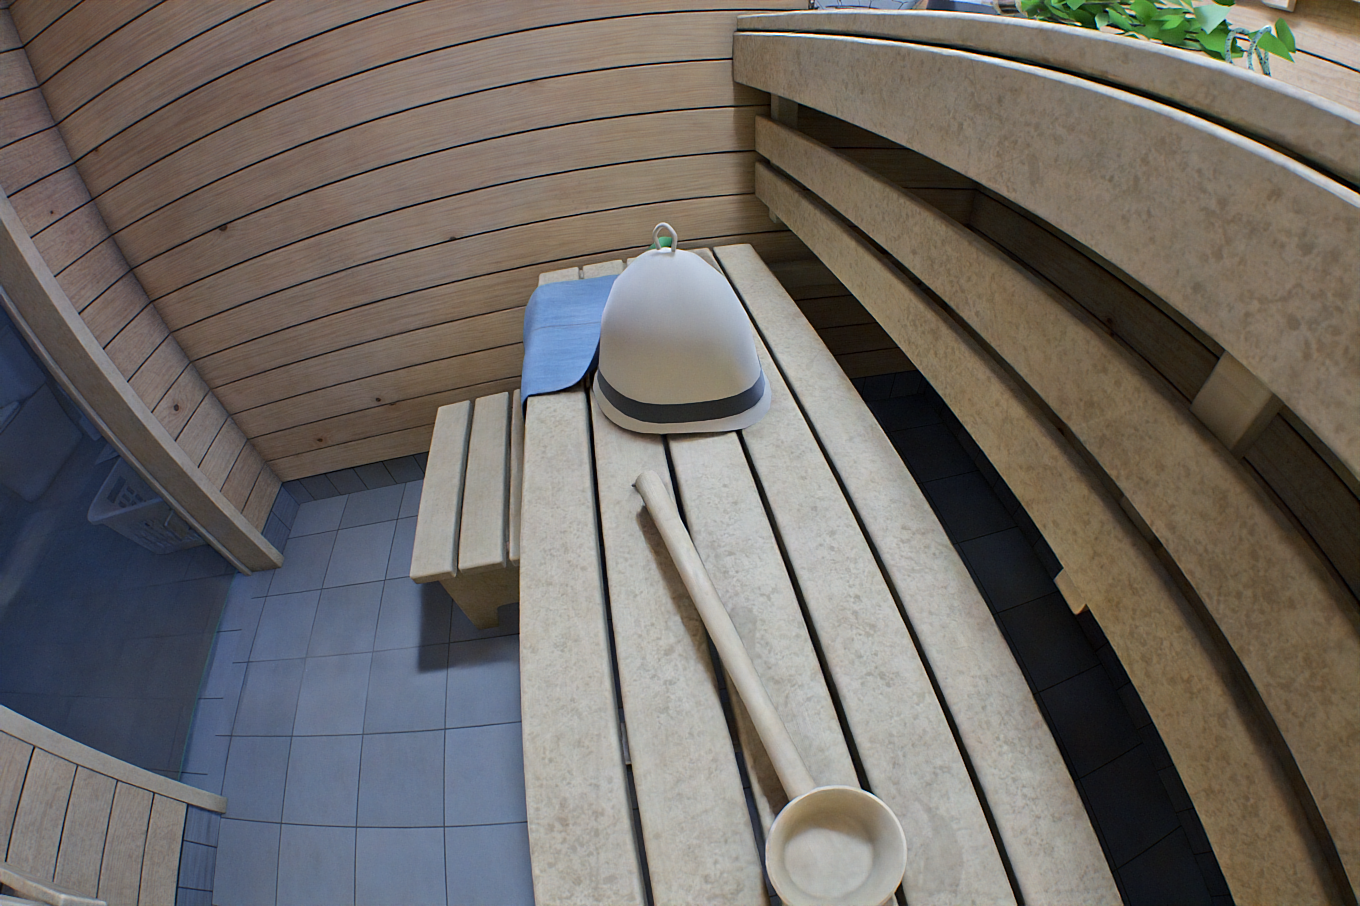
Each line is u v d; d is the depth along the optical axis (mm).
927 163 954
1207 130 137
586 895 294
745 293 845
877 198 523
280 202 754
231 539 1060
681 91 790
